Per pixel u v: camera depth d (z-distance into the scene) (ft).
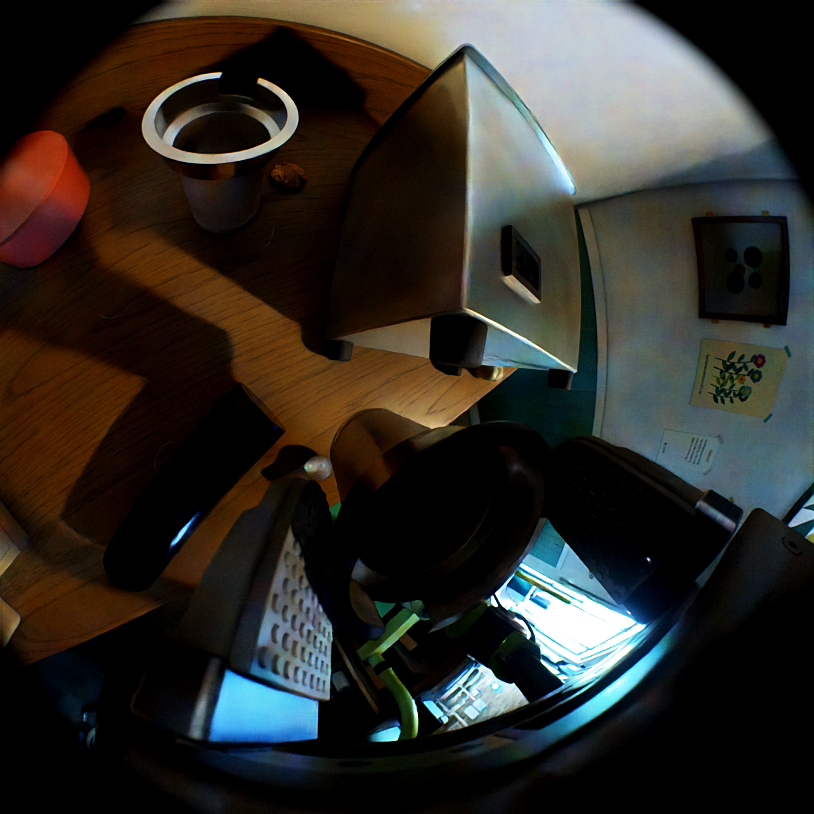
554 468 0.223
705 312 1.177
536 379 3.860
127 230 0.236
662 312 1.699
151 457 0.367
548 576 5.780
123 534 0.241
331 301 0.567
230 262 0.421
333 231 0.556
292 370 0.567
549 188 0.325
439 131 0.214
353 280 0.445
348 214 0.521
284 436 0.577
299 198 0.474
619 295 2.107
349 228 0.500
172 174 0.253
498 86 0.189
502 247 0.233
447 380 0.914
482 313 0.224
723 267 0.779
